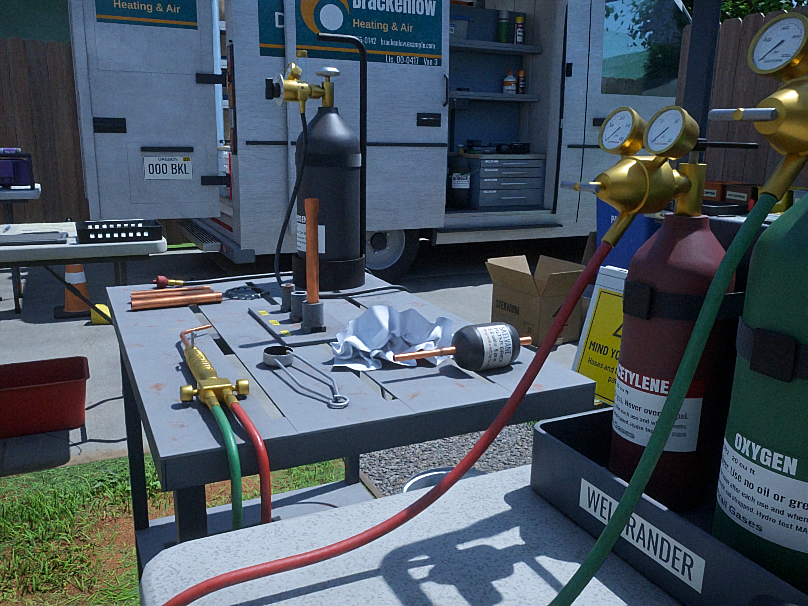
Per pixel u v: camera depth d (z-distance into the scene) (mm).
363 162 1485
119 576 1804
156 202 4506
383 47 4649
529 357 1040
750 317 554
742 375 565
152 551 1458
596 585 613
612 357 2728
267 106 4462
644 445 711
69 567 1836
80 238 2307
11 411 2543
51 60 5874
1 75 5745
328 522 703
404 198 4945
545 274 4112
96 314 4041
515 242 7411
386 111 4743
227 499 2168
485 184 5464
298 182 1390
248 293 1406
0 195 4010
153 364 977
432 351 946
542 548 667
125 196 4420
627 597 598
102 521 2052
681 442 698
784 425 528
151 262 5935
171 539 1501
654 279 676
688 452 702
